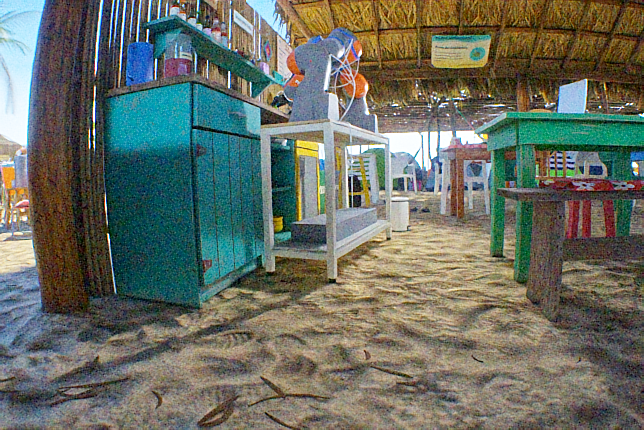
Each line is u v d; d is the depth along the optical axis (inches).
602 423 20.32
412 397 29.22
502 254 76.70
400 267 74.34
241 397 29.82
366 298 56.45
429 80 265.66
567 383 26.91
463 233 109.47
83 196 50.45
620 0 168.27
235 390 31.01
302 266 77.58
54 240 43.50
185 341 41.18
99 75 52.15
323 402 29.19
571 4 183.84
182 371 34.08
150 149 51.91
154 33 65.79
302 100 69.12
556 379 28.00
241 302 55.36
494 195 76.25
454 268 70.48
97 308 48.06
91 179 52.12
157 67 67.51
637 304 40.78
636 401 21.32
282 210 101.32
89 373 31.28
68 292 44.58
